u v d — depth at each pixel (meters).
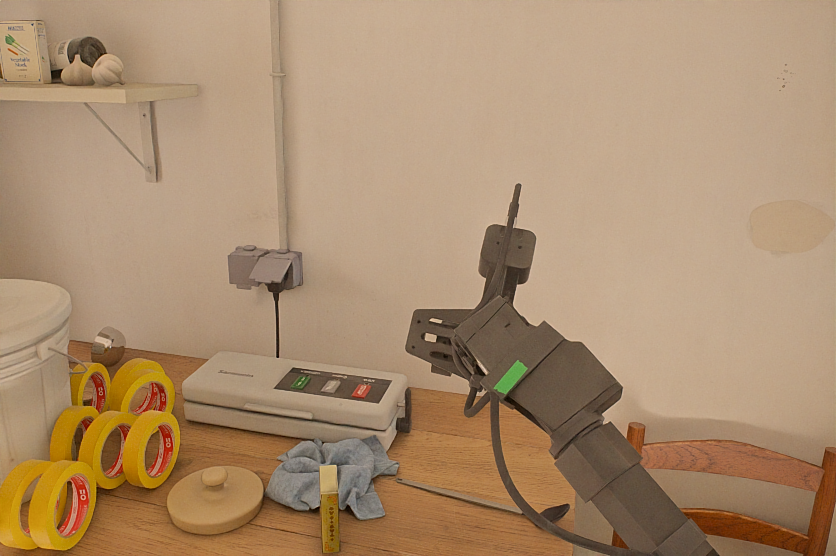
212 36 1.200
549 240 1.167
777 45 0.991
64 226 1.406
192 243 1.342
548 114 1.103
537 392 0.469
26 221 1.427
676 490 1.253
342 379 1.153
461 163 1.163
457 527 0.920
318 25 1.149
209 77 1.226
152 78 1.254
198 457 1.065
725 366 1.159
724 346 1.149
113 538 0.879
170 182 1.312
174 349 1.434
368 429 1.083
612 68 1.057
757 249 1.087
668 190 1.093
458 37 1.100
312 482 0.960
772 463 1.149
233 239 1.317
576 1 1.040
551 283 1.189
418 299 1.260
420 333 0.624
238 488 0.952
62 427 0.949
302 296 1.318
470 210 1.184
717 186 1.073
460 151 1.157
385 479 1.022
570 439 0.450
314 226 1.266
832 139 1.011
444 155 1.165
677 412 1.205
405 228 1.224
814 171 1.031
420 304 1.263
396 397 1.112
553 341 0.480
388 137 1.179
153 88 1.101
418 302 1.262
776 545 1.173
